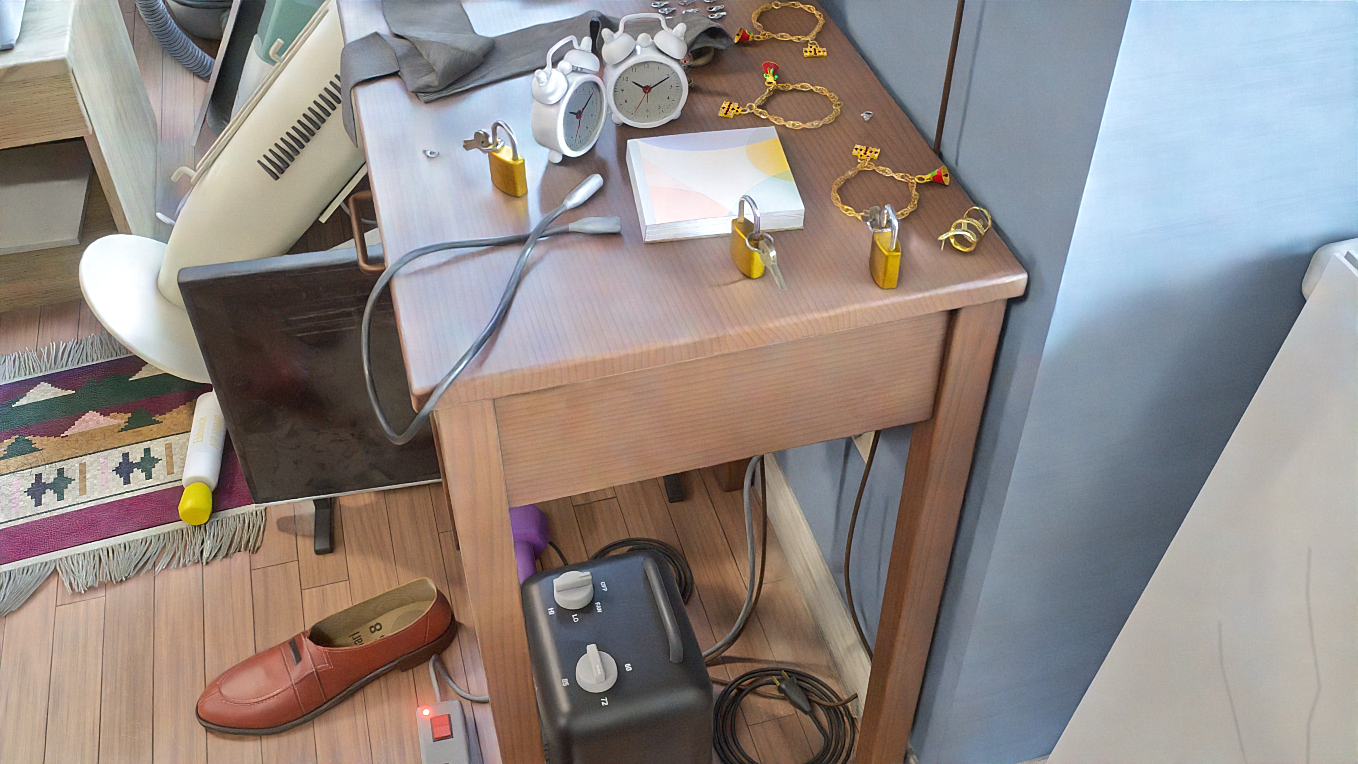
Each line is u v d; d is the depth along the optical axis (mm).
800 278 822
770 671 1456
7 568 1548
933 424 929
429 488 1657
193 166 2190
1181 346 901
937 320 860
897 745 1232
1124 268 829
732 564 1567
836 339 845
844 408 894
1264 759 882
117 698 1429
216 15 2361
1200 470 1014
